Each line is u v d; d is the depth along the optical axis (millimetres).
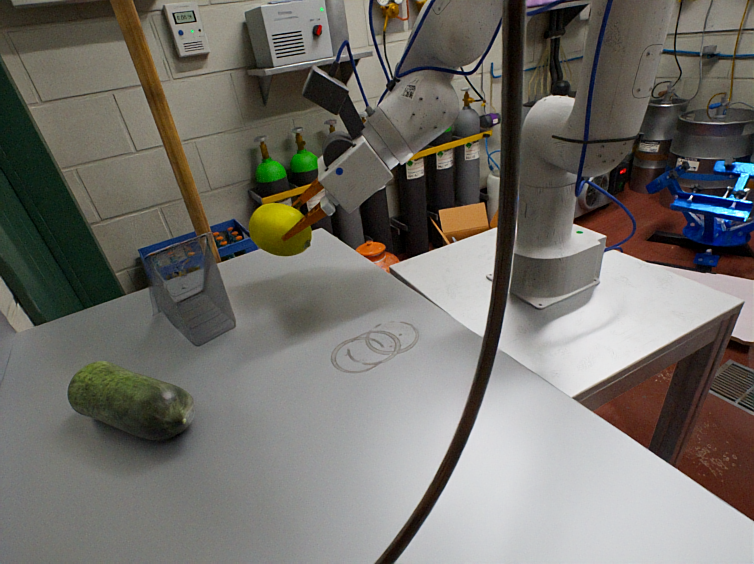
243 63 1759
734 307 586
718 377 1501
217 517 323
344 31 1740
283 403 416
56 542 323
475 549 280
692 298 612
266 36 1562
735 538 265
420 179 2262
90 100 1554
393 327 497
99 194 1684
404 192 2302
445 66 561
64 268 1568
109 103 1586
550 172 576
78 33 1465
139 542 314
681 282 648
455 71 523
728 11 2364
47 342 569
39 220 1472
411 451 350
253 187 1985
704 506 284
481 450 342
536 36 2477
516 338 588
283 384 439
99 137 1612
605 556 266
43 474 380
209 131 1795
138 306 620
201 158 1822
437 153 2277
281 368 461
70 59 1481
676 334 554
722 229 2057
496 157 2699
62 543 321
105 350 534
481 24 465
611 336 567
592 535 278
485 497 309
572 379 512
